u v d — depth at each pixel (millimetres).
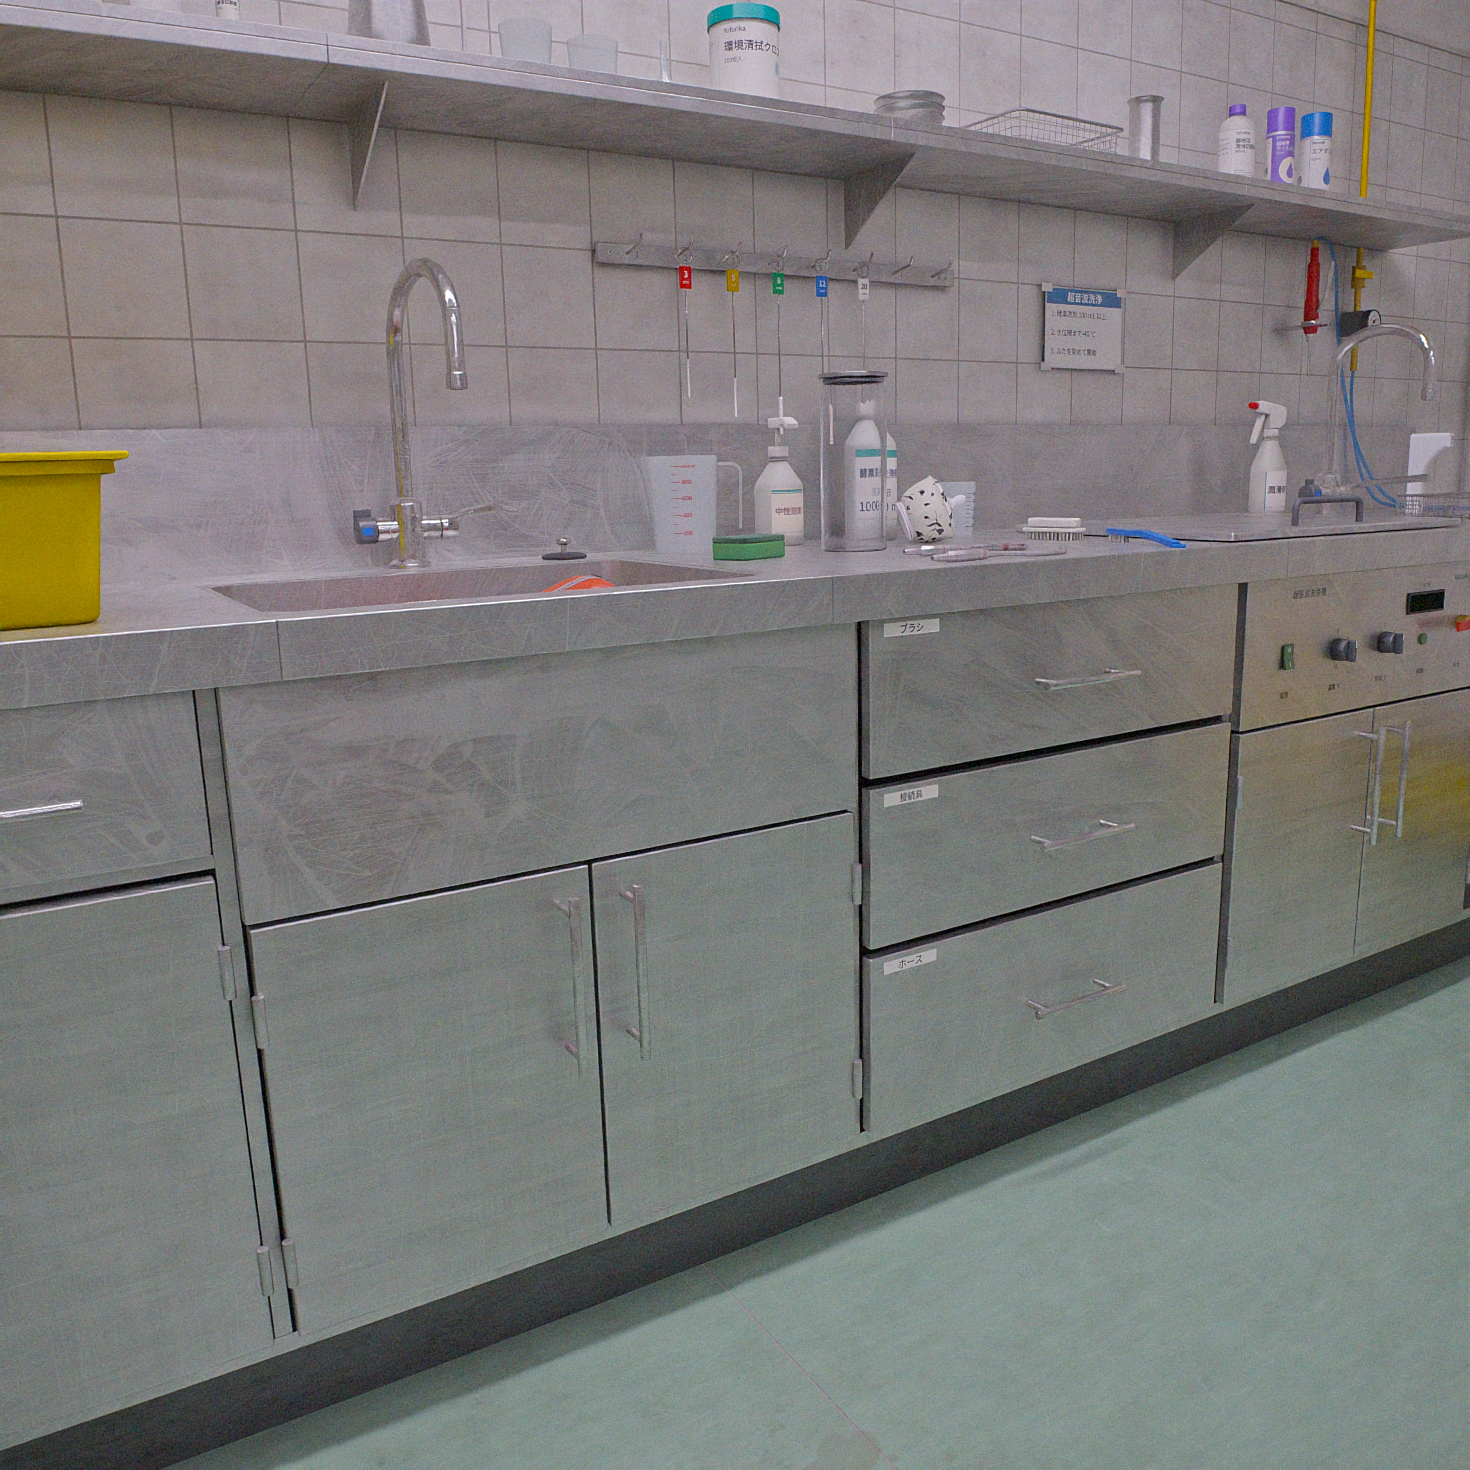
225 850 1134
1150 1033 1883
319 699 1137
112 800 1059
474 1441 1288
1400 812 2040
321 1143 1206
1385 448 3017
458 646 1169
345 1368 1344
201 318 1645
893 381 2250
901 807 1523
